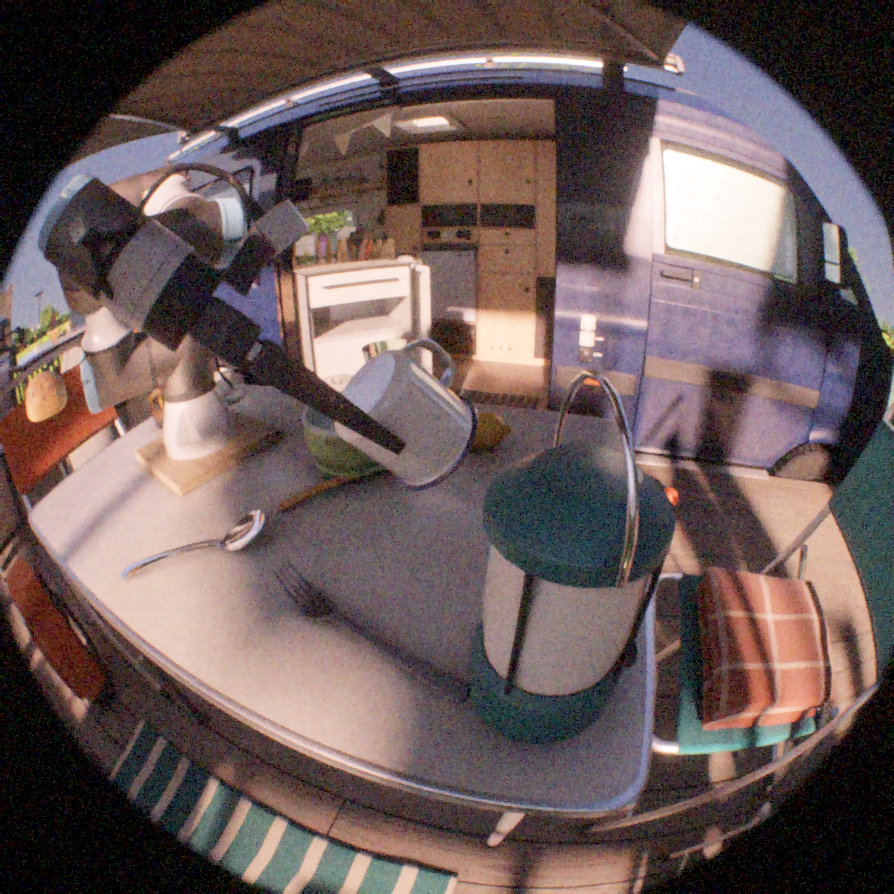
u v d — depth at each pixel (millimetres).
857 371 1382
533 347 3213
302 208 3646
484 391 2756
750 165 1228
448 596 355
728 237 1473
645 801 589
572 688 197
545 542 159
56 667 496
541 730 210
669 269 1594
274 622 317
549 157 2493
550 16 856
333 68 1418
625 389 1874
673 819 508
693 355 1715
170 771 557
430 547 412
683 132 1281
